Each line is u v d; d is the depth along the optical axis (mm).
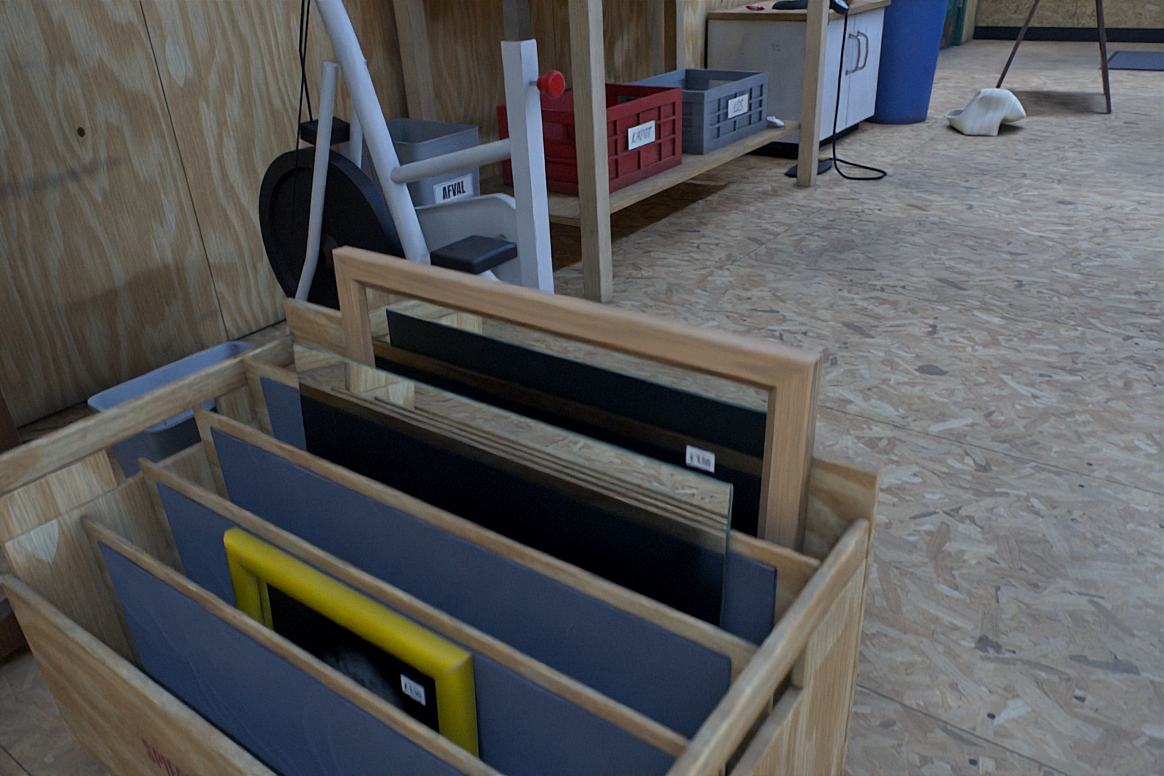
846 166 3099
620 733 584
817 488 673
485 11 2315
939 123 3682
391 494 769
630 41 2872
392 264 844
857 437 1459
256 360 959
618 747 592
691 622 608
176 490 871
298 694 705
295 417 947
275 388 947
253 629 713
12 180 1509
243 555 786
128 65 1619
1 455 797
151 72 1655
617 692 685
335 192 1554
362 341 917
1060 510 1257
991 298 1967
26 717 996
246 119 1834
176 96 1704
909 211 2584
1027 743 906
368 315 906
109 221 1656
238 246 1888
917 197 2712
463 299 800
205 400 946
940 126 3628
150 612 842
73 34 1533
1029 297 1962
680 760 472
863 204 2670
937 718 939
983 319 1866
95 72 1576
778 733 584
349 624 713
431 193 1871
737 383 667
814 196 2773
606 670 682
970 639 1040
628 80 2914
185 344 1841
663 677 644
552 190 2176
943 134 3490
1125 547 1178
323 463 819
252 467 901
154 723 709
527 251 1322
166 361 1816
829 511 675
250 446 885
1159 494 1281
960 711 946
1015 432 1452
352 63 1388
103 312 1687
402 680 715
